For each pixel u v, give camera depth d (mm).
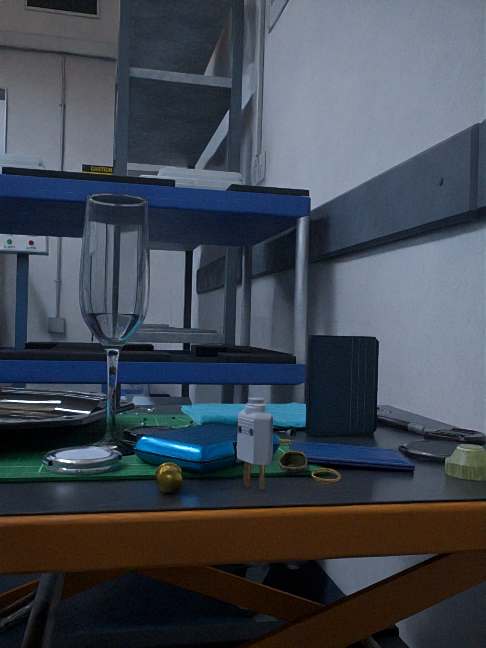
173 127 2512
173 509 392
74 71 4335
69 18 4326
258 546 395
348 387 665
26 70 4267
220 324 2596
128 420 708
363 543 409
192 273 3464
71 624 1276
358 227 1149
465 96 855
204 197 1236
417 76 990
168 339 2033
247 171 2173
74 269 4343
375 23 1153
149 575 802
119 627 1269
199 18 2375
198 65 2810
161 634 862
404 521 415
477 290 815
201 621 1304
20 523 367
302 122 1571
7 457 505
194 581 814
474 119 832
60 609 1341
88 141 4358
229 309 2073
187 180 1379
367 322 1152
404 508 416
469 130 804
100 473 461
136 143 2754
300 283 1283
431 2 953
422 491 448
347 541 407
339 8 1337
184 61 2771
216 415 678
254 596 830
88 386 4368
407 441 643
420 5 987
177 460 468
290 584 1502
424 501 426
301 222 1283
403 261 1020
